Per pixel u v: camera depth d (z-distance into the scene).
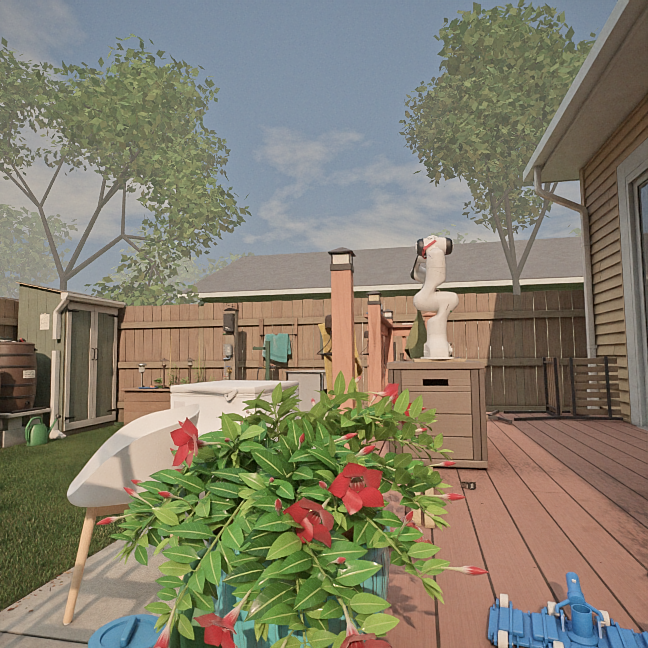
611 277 4.300
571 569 1.296
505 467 2.464
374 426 1.049
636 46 2.983
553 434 3.445
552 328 5.889
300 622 0.562
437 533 1.567
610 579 1.236
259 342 6.631
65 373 6.066
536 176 4.908
